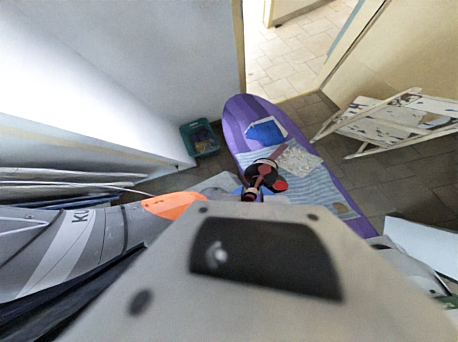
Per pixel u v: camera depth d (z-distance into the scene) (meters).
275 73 1.585
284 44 1.670
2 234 0.119
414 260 0.324
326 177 0.484
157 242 0.059
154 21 0.561
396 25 0.724
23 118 0.330
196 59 0.765
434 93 0.724
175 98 1.019
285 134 0.551
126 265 0.582
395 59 0.792
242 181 1.332
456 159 1.011
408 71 0.769
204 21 0.604
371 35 0.834
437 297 0.269
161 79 0.832
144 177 0.942
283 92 1.493
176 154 1.058
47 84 0.415
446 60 0.640
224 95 1.128
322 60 1.491
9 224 0.137
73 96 0.477
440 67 0.665
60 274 0.151
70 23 0.506
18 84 0.350
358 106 0.852
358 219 0.434
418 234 0.803
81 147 0.521
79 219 0.182
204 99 1.113
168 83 0.873
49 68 0.444
